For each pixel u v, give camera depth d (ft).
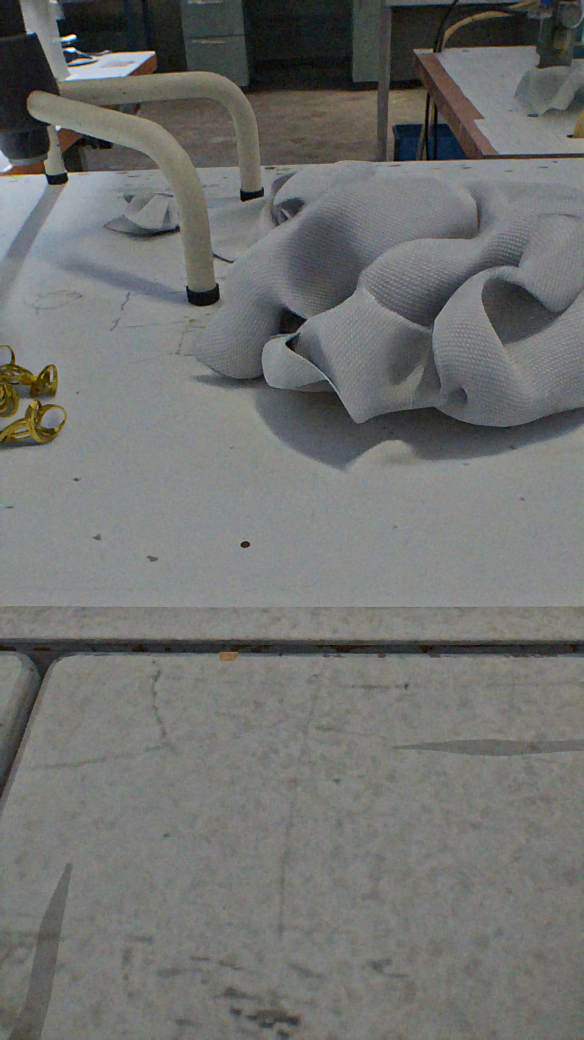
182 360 1.868
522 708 0.982
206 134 14.834
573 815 0.863
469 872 0.817
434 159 6.486
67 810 0.894
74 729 0.984
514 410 1.441
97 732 0.979
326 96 17.462
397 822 0.867
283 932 0.776
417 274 1.486
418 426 1.591
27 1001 0.732
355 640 1.117
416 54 6.015
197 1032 0.707
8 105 2.183
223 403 1.697
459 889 0.803
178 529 1.357
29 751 0.960
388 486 1.432
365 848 0.844
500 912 0.783
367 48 17.105
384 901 0.797
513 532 1.314
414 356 1.499
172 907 0.801
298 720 0.983
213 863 0.837
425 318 1.541
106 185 3.145
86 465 1.527
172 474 1.490
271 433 1.592
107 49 19.266
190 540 1.332
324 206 1.676
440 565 1.256
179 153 1.911
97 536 1.351
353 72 17.440
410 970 0.743
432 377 1.502
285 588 1.229
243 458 1.524
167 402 1.711
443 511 1.367
